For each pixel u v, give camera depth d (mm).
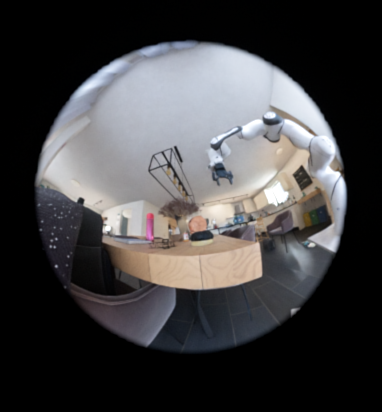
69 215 51
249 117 885
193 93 634
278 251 937
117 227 3165
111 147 1104
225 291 561
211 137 1356
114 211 3679
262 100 510
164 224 4723
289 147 1191
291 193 1788
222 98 678
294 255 500
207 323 164
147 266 140
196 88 563
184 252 171
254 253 108
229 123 1068
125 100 495
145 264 143
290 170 1652
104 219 3443
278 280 330
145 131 1080
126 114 700
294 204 1449
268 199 3014
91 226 118
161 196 3342
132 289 223
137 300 80
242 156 1785
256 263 98
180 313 308
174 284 115
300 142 129
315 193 659
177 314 293
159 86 475
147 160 1678
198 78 419
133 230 2881
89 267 68
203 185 2929
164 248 232
